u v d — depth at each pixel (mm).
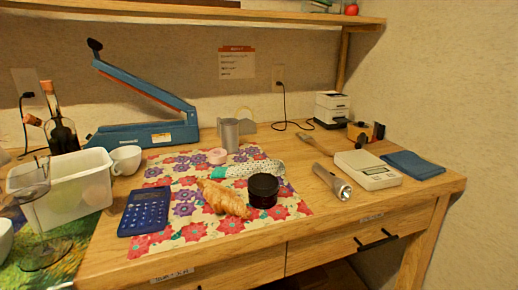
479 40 718
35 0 604
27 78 843
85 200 571
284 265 619
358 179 702
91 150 629
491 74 699
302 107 1279
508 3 656
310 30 1158
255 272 589
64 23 835
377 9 1050
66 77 884
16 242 486
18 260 446
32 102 868
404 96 962
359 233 687
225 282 565
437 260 895
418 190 684
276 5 1065
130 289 481
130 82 828
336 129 1139
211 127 1138
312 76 1241
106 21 872
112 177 713
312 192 664
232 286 577
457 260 830
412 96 929
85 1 635
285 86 1205
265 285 1148
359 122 1001
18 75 833
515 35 648
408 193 670
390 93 1024
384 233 731
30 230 515
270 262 597
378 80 1079
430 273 926
